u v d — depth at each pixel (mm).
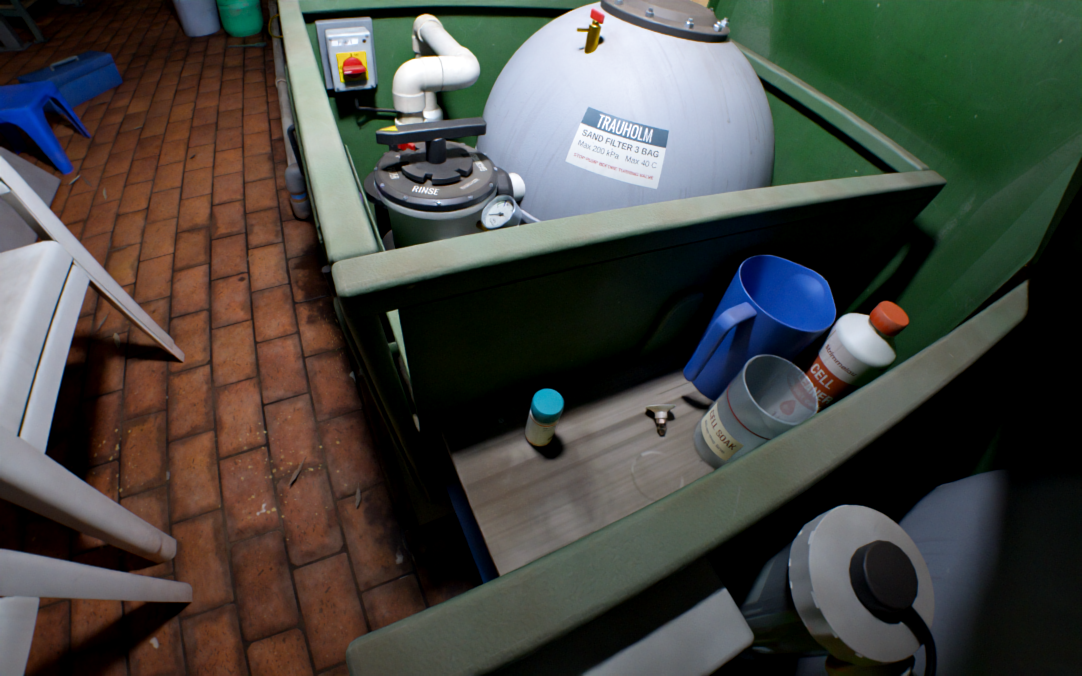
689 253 521
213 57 2217
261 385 1054
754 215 517
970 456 764
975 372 731
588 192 758
